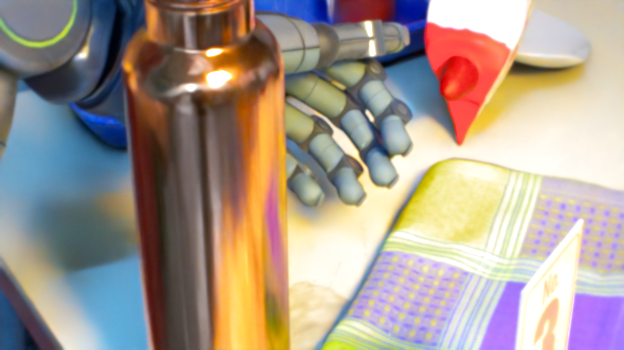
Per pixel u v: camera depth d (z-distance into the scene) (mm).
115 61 699
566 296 613
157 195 641
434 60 938
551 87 1032
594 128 984
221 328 677
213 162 624
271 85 623
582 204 872
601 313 792
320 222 892
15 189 927
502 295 809
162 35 608
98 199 916
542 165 945
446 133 979
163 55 610
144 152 633
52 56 662
